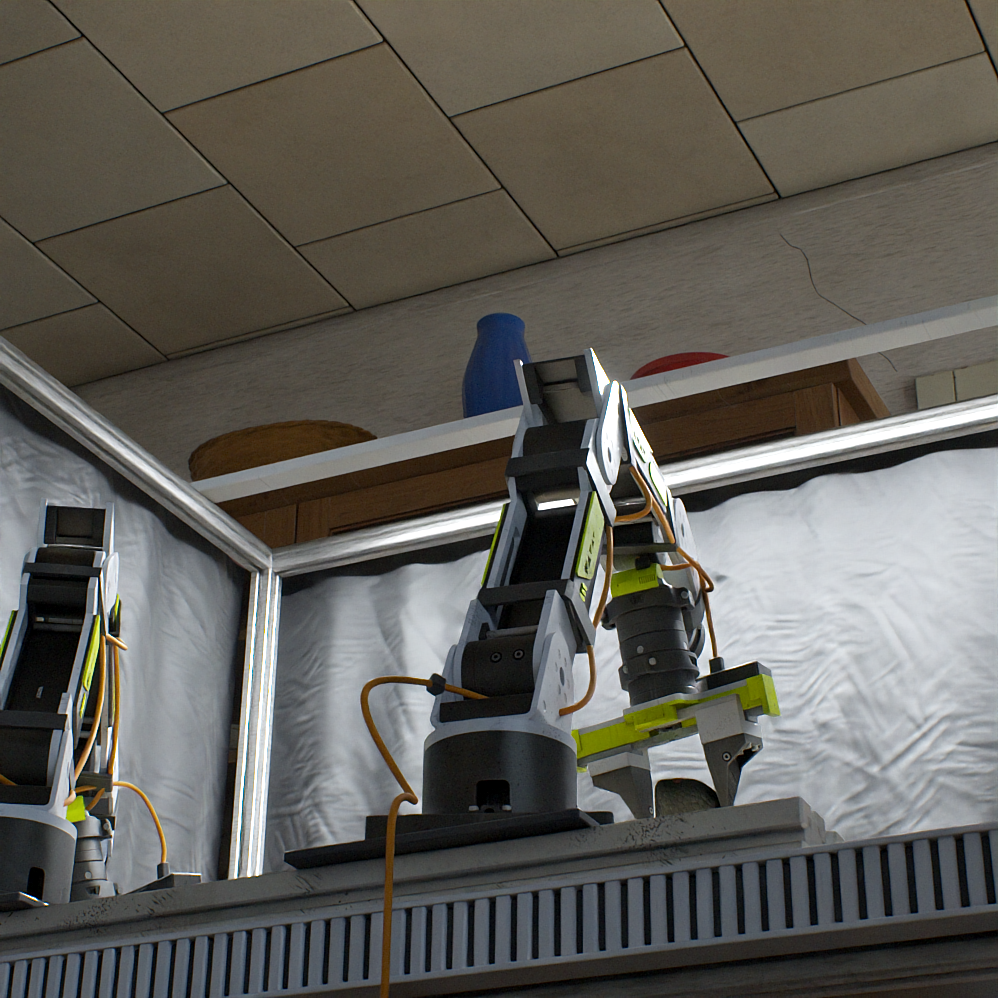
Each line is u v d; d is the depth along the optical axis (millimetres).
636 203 3447
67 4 3032
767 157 3333
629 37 3084
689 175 3378
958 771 2201
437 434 2437
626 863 1131
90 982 1191
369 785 2543
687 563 1762
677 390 2339
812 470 2445
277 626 2670
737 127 3275
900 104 3213
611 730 1730
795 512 2442
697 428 2916
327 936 1139
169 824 2448
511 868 1159
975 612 2278
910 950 1032
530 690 1291
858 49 3101
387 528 2628
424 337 3648
